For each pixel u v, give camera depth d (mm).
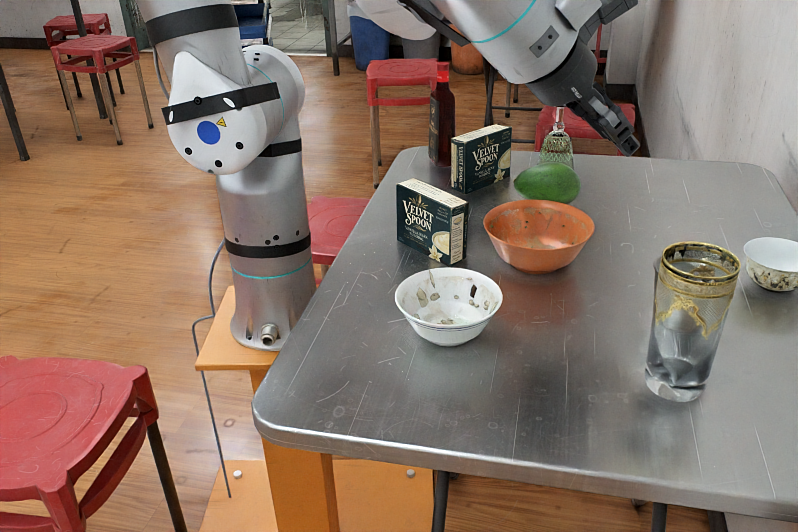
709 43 1945
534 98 3969
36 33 5355
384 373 762
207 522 1501
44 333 2145
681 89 2336
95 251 2585
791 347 778
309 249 1065
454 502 1542
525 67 720
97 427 1104
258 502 1543
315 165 3225
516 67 723
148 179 3148
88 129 3760
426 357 784
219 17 813
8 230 2756
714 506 620
